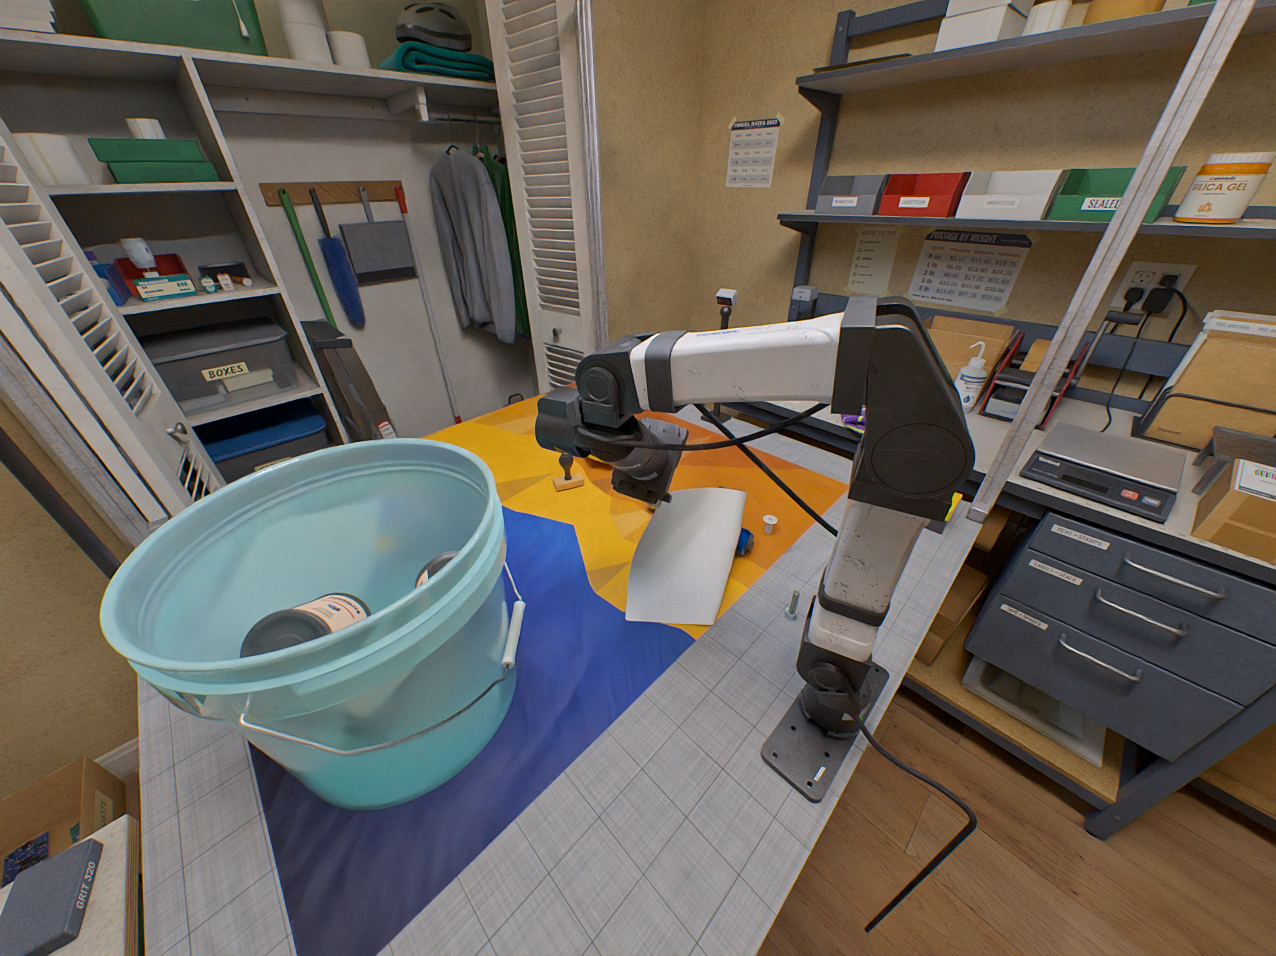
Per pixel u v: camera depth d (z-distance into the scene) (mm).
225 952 369
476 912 387
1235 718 829
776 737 495
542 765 486
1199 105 496
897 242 1493
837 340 295
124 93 1301
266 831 440
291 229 1674
